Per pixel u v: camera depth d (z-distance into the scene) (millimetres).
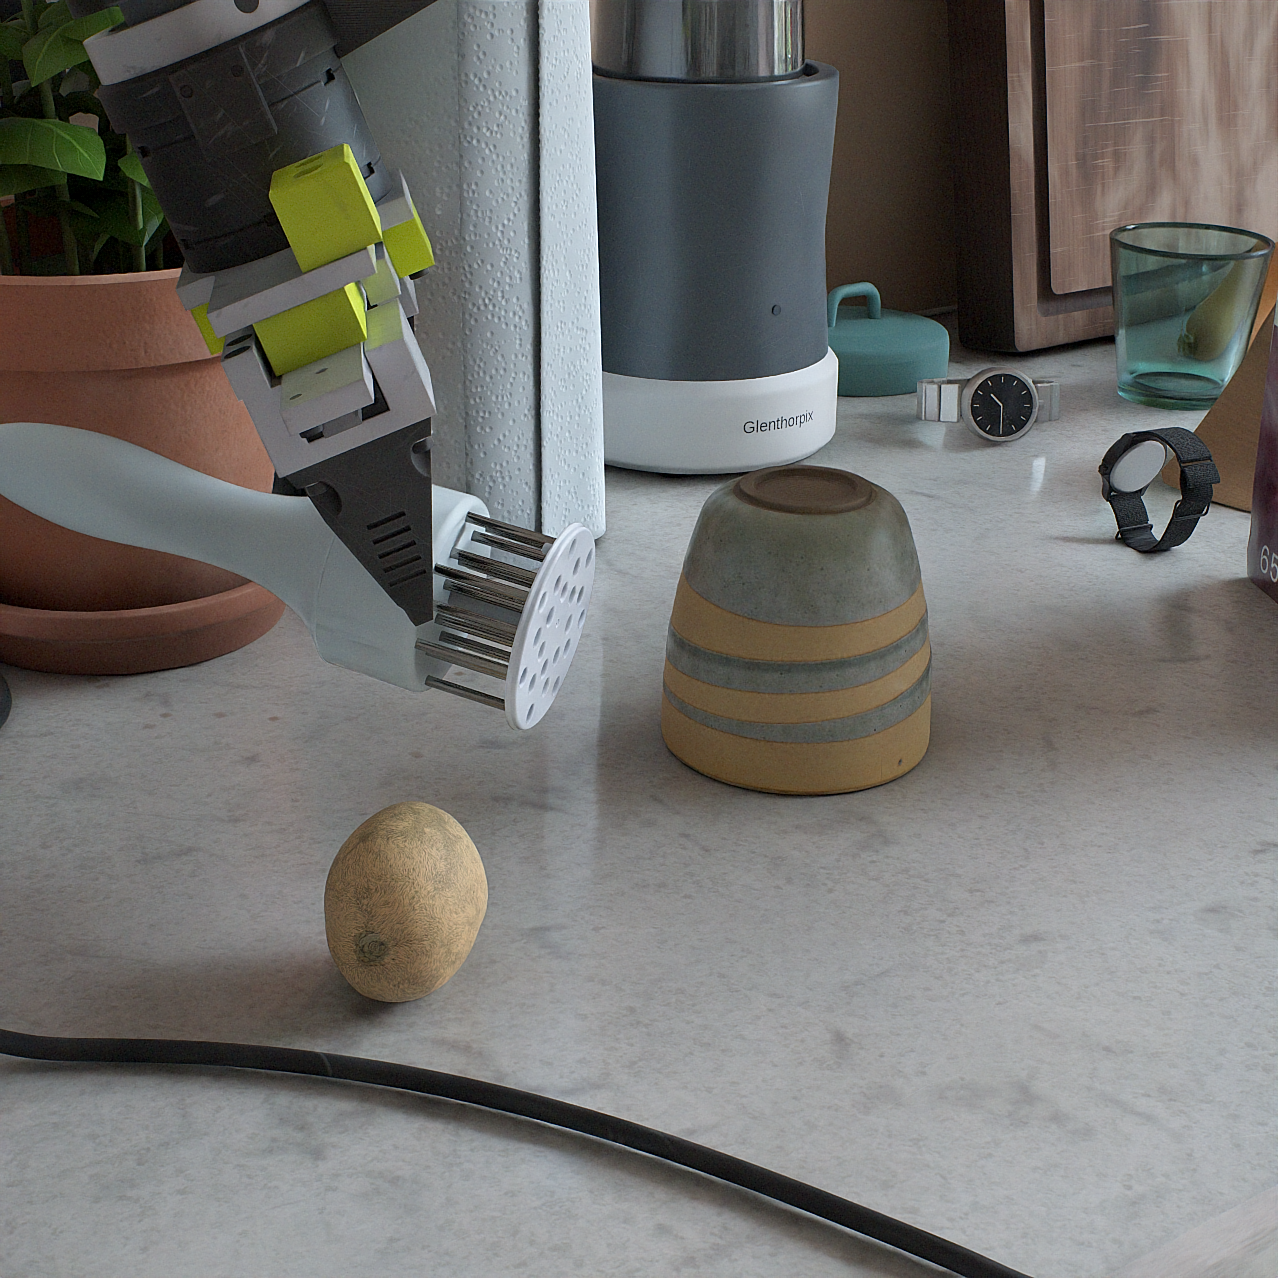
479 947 578
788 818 651
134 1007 548
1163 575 850
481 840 636
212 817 647
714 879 615
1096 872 621
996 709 728
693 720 673
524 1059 529
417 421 503
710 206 909
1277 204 1239
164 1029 539
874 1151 495
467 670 754
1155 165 1175
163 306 688
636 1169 488
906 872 620
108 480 599
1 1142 494
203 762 683
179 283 543
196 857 624
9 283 675
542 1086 518
